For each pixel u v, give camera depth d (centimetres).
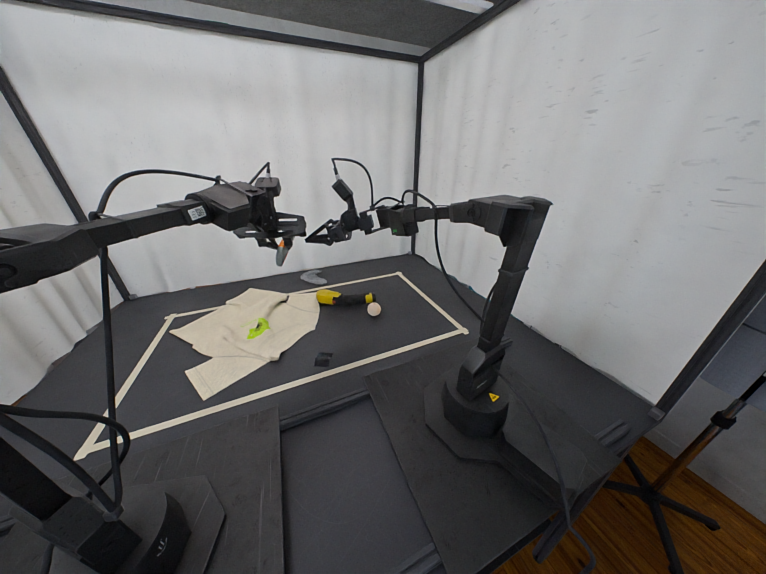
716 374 78.5
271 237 53.3
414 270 129.2
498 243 91.4
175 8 128.1
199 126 92.3
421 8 136.0
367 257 144.0
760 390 71.1
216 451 46.8
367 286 113.2
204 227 105.4
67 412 21.7
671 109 47.5
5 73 71.8
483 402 46.6
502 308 38.5
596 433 52.0
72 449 50.0
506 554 83.3
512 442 42.7
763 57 37.9
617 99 54.4
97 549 25.5
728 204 43.8
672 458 130.4
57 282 78.1
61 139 80.5
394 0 129.1
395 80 111.4
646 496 109.3
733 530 105.4
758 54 38.2
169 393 61.7
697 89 44.5
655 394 57.6
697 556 98.6
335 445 50.1
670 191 49.1
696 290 49.0
